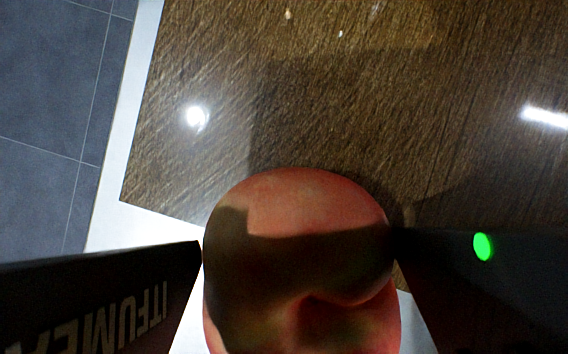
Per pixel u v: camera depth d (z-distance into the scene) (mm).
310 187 96
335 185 102
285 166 158
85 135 1143
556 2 141
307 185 97
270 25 149
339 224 90
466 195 155
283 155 158
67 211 1189
